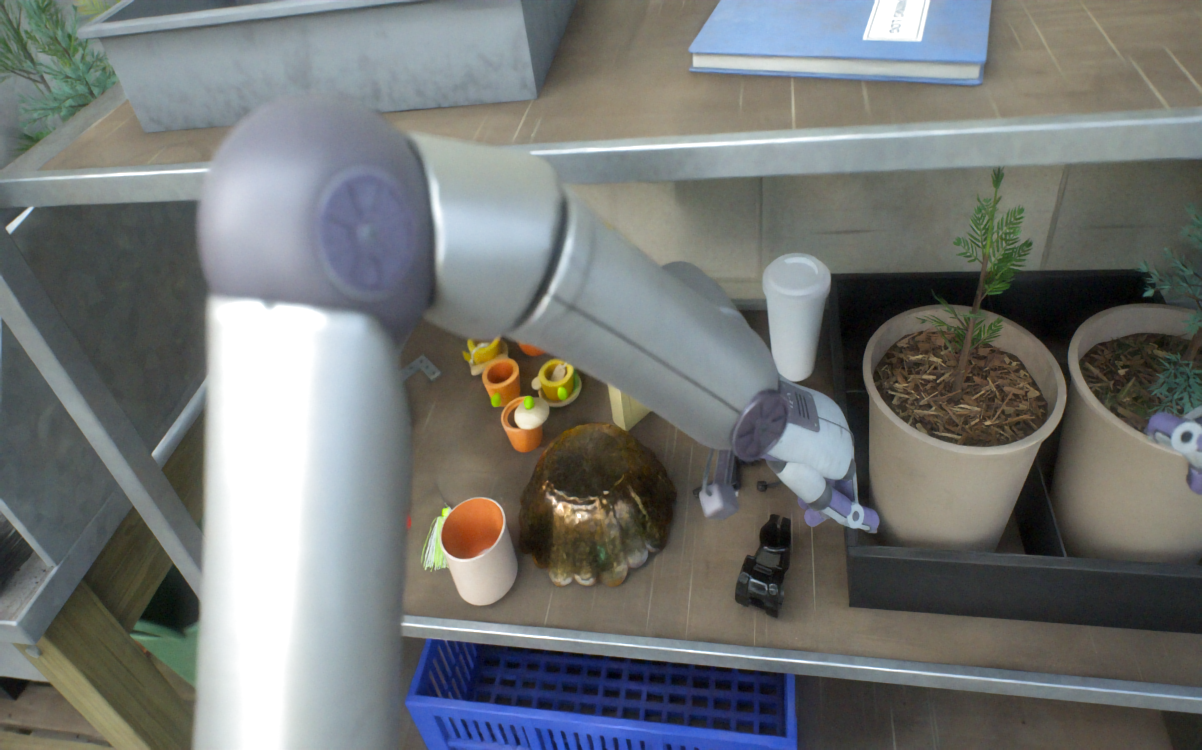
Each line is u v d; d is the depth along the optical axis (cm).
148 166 56.5
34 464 77.3
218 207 27.1
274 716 28.0
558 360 110.4
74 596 83.8
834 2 58.3
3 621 76.0
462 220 31.1
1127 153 42.8
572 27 66.8
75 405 68.4
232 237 26.8
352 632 29.2
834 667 76.9
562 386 107.2
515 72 56.4
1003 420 72.8
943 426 73.3
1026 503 82.9
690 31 62.3
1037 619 77.6
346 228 27.3
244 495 27.7
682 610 84.5
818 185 115.7
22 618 76.2
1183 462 65.2
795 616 82.1
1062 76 48.5
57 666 84.3
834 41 53.4
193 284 98.4
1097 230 112.1
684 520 92.7
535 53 57.0
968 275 101.9
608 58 60.9
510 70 56.4
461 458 105.2
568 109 55.5
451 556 83.6
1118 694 71.3
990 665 75.6
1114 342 77.0
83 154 62.8
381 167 28.2
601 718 107.9
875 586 79.1
